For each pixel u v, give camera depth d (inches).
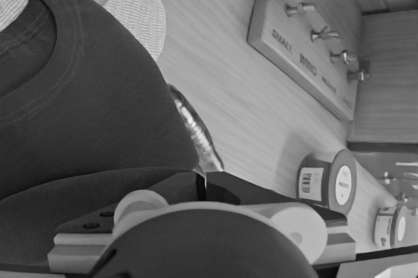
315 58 19.74
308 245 3.59
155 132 11.55
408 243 38.08
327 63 20.76
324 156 22.57
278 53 17.29
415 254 3.98
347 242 4.09
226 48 16.08
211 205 3.41
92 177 8.44
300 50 18.61
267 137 18.25
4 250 8.13
